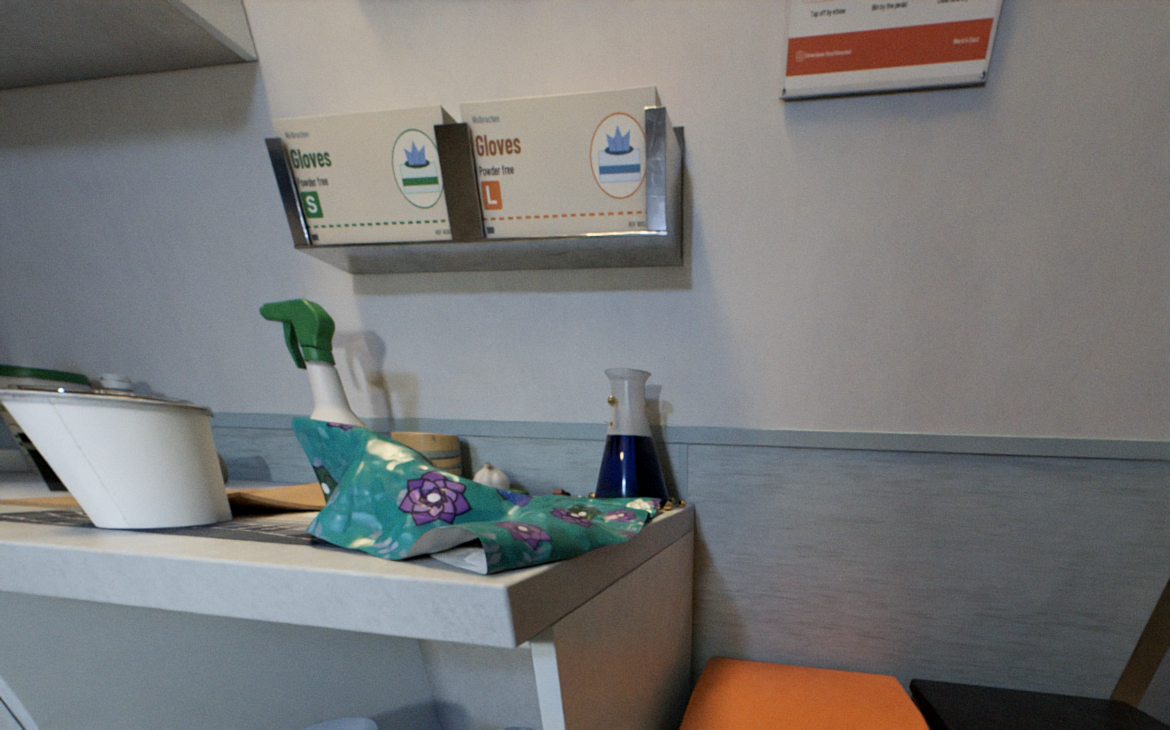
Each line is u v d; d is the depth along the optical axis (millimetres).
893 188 489
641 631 456
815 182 498
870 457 602
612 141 458
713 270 548
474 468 708
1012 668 687
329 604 240
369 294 629
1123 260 480
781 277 539
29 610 405
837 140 481
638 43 478
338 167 510
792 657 746
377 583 229
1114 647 647
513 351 626
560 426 654
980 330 526
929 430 577
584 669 322
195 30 504
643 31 473
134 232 651
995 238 491
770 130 487
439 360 649
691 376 600
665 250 511
